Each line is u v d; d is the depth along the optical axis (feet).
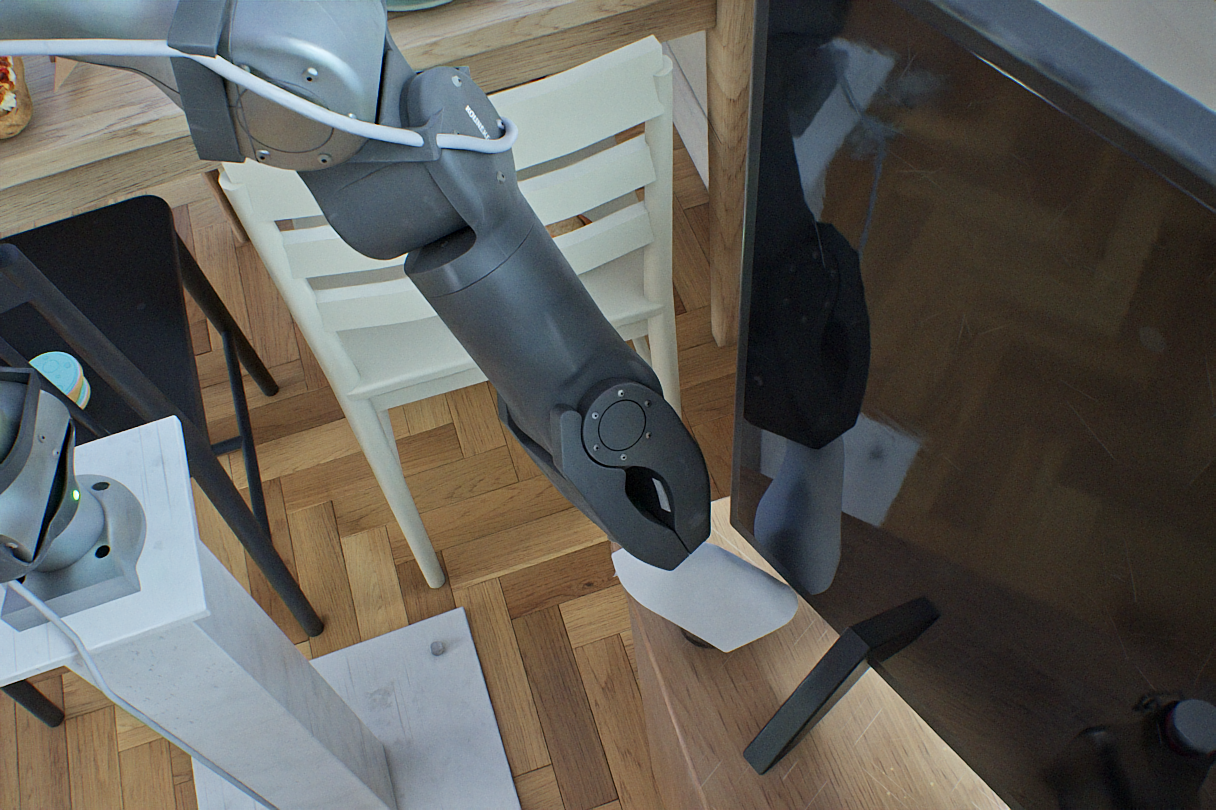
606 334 1.758
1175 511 1.121
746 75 4.322
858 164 1.210
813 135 1.245
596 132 3.154
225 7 1.318
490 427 5.749
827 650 2.300
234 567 5.456
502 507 5.502
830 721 2.226
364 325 3.732
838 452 1.664
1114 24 2.568
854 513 1.746
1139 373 1.048
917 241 1.205
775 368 1.668
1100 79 0.910
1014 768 1.826
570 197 3.393
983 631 1.627
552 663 5.069
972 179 1.078
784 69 1.217
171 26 1.282
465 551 5.395
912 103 1.083
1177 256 0.928
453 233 1.657
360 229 1.573
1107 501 1.204
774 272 1.498
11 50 1.245
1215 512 1.073
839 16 1.095
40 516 2.343
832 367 1.523
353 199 1.546
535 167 4.621
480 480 5.591
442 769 4.826
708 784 2.183
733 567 2.079
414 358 4.169
